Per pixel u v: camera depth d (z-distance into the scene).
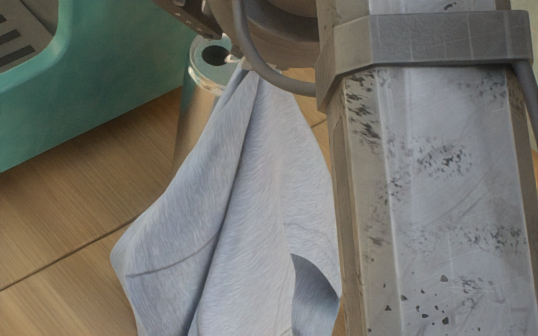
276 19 0.537
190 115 0.883
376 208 0.363
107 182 1.003
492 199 0.364
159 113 1.049
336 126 0.387
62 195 0.992
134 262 0.765
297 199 0.809
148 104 1.054
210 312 0.766
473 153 0.368
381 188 0.363
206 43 0.878
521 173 0.369
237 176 0.744
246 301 0.770
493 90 0.375
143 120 1.043
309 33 0.537
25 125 0.933
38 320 0.925
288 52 0.555
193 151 0.735
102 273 0.953
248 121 0.724
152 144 1.029
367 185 0.366
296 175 0.796
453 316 0.352
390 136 0.367
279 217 0.770
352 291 0.370
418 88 0.373
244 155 0.737
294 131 0.771
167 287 0.769
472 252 0.358
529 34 0.374
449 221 0.361
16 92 0.904
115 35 0.929
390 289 0.354
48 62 0.909
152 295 0.770
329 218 0.843
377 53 0.373
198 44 0.878
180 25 0.967
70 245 0.965
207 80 0.853
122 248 0.874
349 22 0.379
